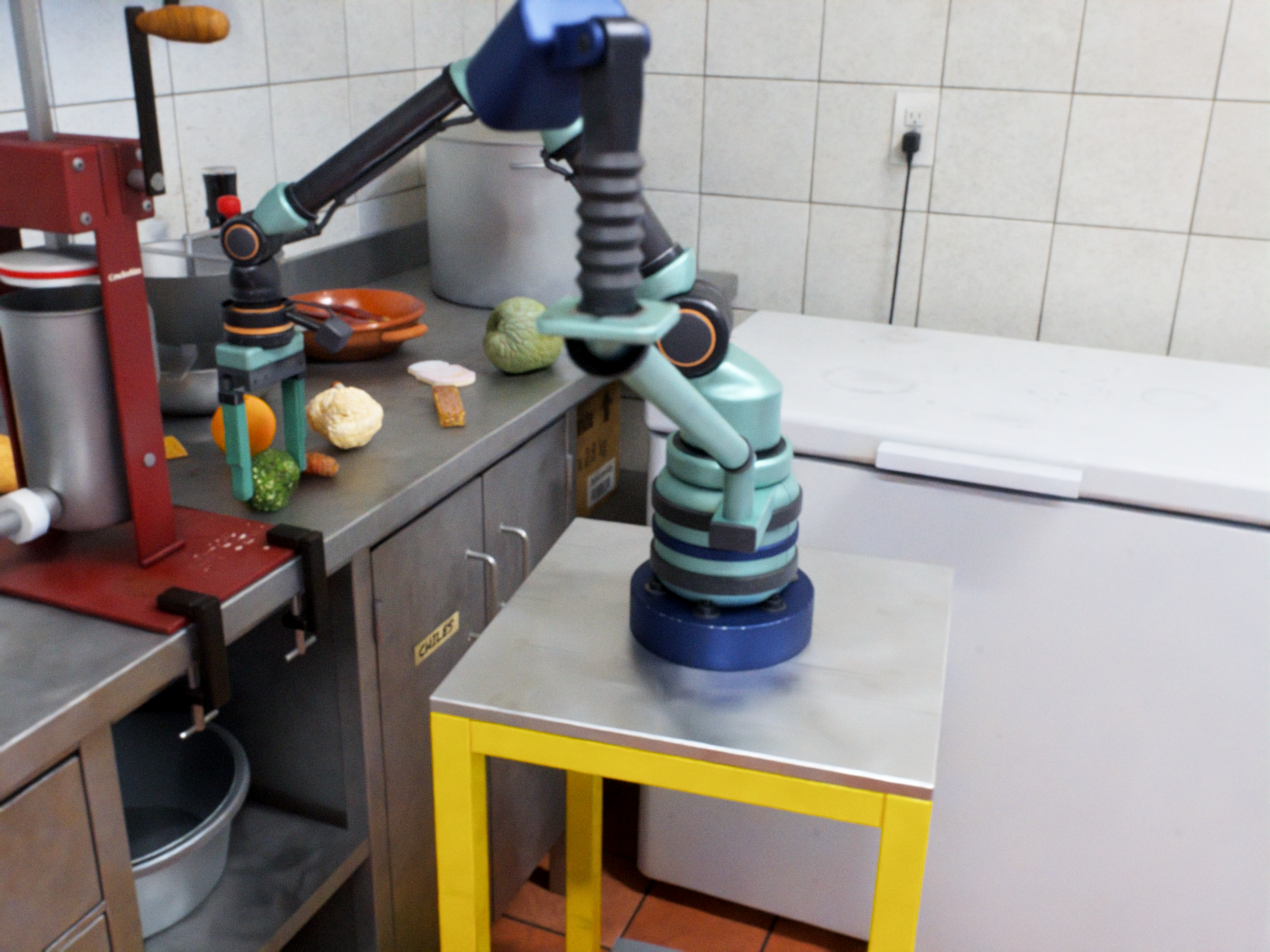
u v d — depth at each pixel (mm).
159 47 1628
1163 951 1672
